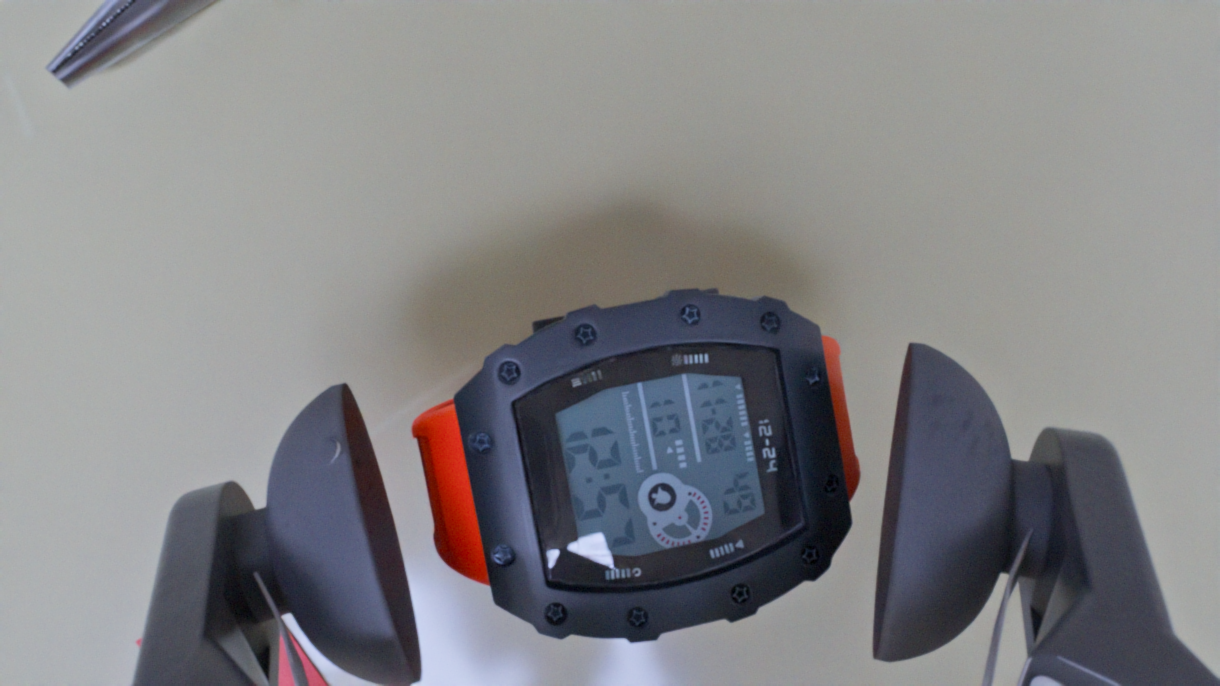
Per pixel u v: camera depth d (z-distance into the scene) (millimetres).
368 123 152
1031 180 168
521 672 159
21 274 145
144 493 149
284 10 149
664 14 158
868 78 163
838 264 164
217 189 149
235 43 148
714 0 159
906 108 164
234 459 151
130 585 150
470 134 154
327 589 81
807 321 96
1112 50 170
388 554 116
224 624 80
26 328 146
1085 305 171
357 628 82
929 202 166
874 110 164
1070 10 168
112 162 146
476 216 155
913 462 78
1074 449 84
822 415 97
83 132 146
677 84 159
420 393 155
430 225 154
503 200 155
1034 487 86
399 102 152
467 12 153
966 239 167
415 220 153
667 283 160
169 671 70
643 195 159
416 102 153
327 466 83
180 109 148
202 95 148
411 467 155
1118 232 171
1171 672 61
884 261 165
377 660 84
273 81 149
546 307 157
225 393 150
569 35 156
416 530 156
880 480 167
